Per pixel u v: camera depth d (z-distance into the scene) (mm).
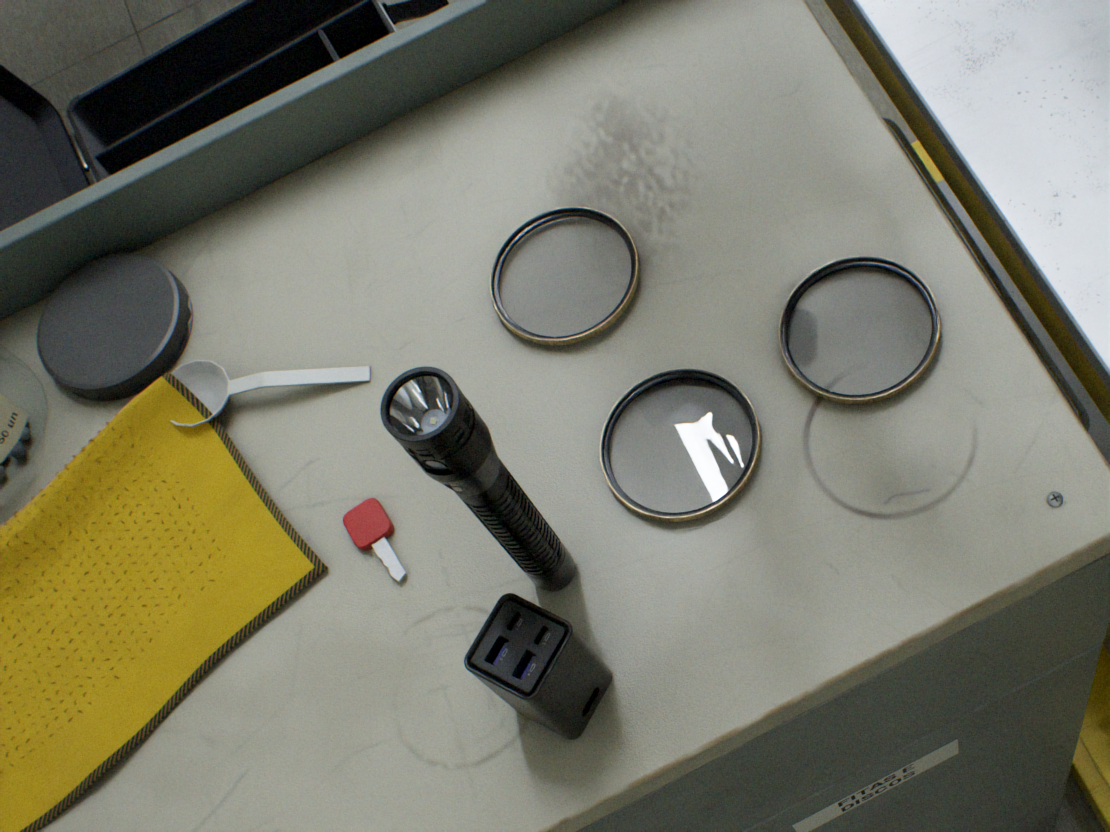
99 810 715
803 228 771
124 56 2168
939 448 711
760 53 818
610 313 764
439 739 699
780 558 704
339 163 840
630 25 841
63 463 795
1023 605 715
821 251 764
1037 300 764
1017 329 728
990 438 709
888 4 809
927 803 1034
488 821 680
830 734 757
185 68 1458
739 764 727
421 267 803
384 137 841
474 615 720
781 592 697
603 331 768
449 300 792
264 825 697
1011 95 773
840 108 795
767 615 694
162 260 835
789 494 715
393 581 734
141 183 799
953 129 771
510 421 757
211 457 773
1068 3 789
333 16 1494
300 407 782
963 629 706
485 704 701
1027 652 797
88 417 803
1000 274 1422
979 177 758
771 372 742
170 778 715
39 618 756
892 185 772
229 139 801
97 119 1453
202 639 735
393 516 748
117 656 740
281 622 736
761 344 749
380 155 837
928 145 819
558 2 824
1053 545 683
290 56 1430
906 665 712
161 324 800
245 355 801
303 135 822
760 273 765
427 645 718
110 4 2213
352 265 811
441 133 835
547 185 809
